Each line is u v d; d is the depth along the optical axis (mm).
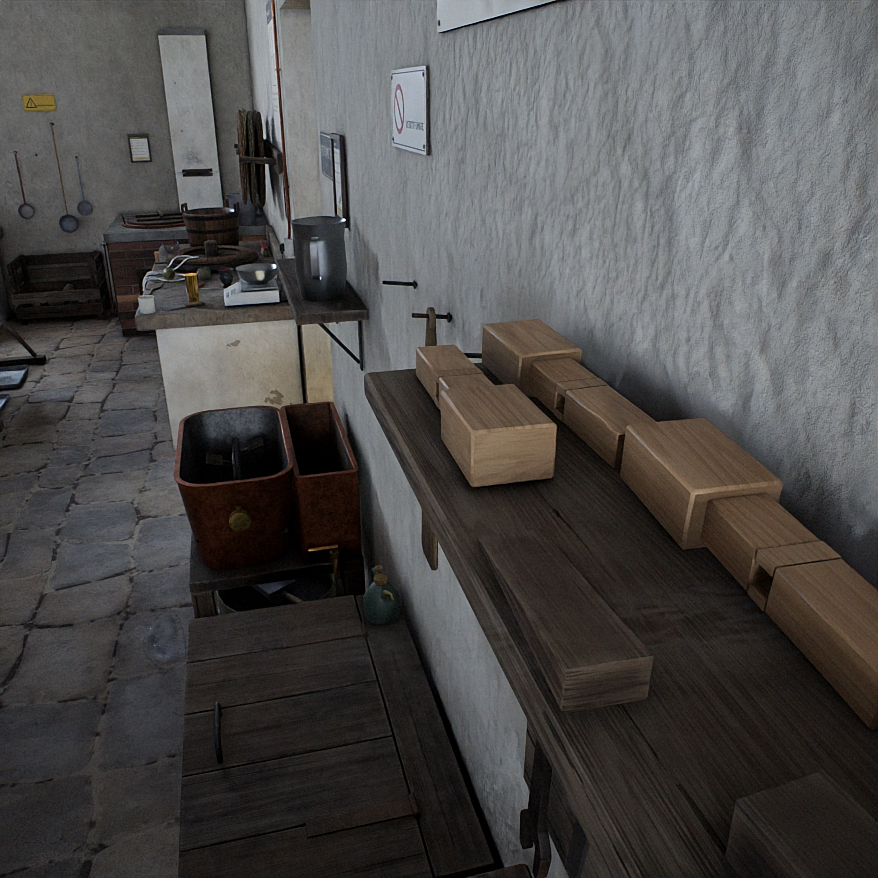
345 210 2077
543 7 739
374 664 1664
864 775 289
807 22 413
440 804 1330
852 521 422
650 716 319
